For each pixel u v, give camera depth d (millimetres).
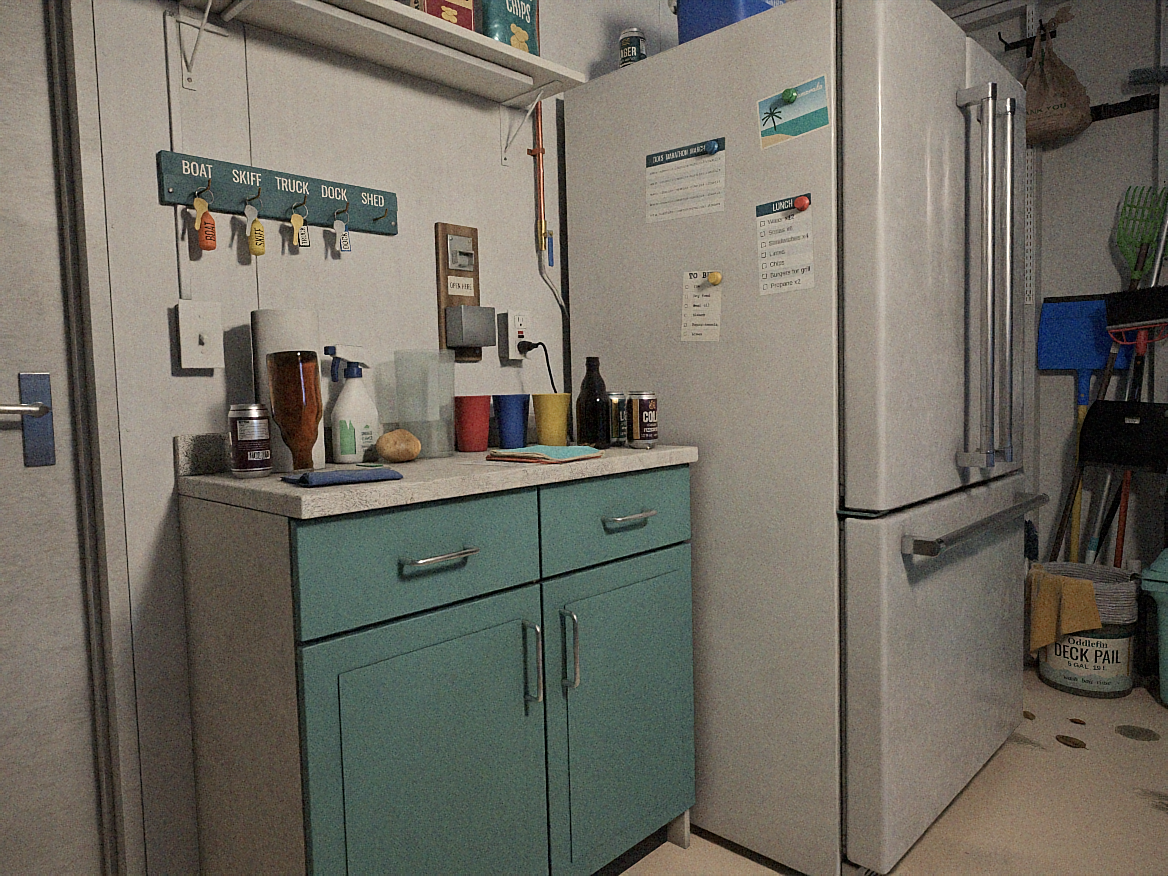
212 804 1324
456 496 1220
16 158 1238
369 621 1137
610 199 1848
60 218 1282
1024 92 2014
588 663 1472
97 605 1307
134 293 1293
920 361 1546
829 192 1475
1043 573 2583
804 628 1568
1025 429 3002
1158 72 2611
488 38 1534
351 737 1117
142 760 1319
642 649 1587
